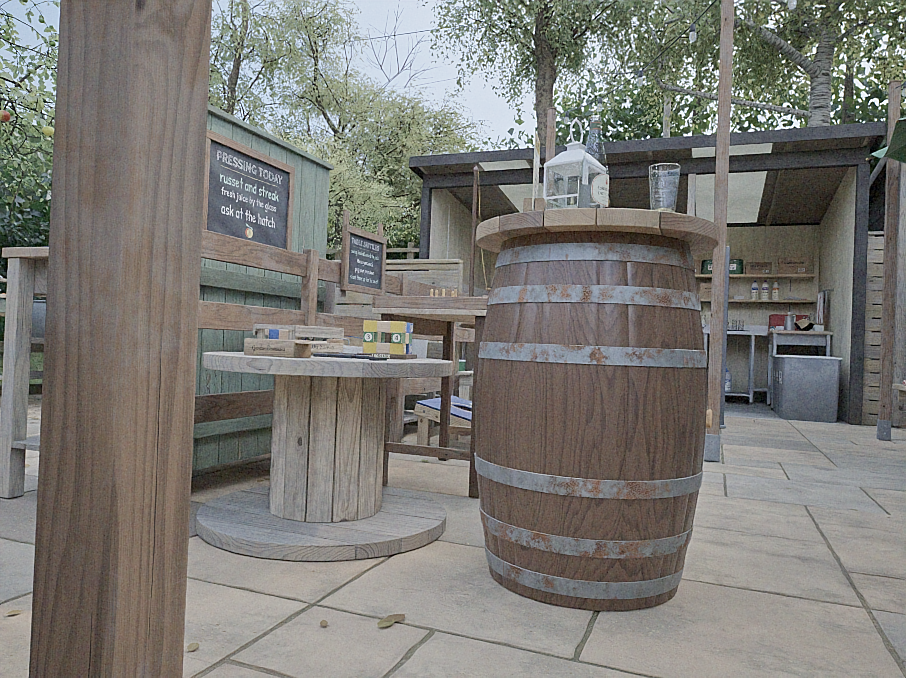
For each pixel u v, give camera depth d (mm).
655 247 1565
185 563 455
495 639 1378
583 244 1557
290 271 2713
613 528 1512
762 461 3842
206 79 458
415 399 4801
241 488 2647
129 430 407
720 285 3771
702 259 9013
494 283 1760
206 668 1217
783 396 6445
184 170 442
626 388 1502
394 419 3648
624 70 14704
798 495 2937
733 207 8450
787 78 14710
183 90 439
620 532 1518
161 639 437
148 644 426
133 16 403
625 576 1535
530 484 1557
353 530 1961
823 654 1371
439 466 3290
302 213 3034
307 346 1940
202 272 2434
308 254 2820
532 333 1576
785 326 7509
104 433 401
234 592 1573
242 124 2608
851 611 1610
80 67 416
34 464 2953
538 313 1576
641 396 1504
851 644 1424
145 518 421
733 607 1607
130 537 410
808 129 6182
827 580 1826
